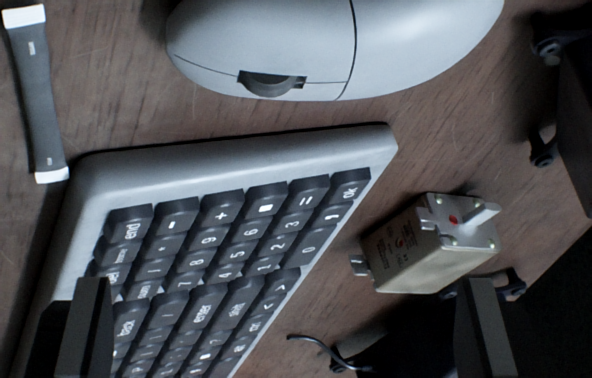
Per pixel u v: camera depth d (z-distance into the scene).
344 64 0.381
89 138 0.453
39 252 0.528
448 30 0.383
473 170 0.587
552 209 0.668
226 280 0.560
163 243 0.496
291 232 0.538
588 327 0.956
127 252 0.492
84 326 0.255
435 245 0.583
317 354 0.784
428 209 0.589
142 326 0.588
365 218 0.601
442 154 0.559
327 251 0.627
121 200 0.462
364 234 0.620
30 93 0.402
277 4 0.368
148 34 0.403
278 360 0.772
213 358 0.661
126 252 0.492
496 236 0.611
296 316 0.705
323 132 0.497
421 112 0.514
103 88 0.425
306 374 0.818
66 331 0.253
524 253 0.722
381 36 0.375
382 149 0.504
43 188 0.477
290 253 0.561
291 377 0.814
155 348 0.612
